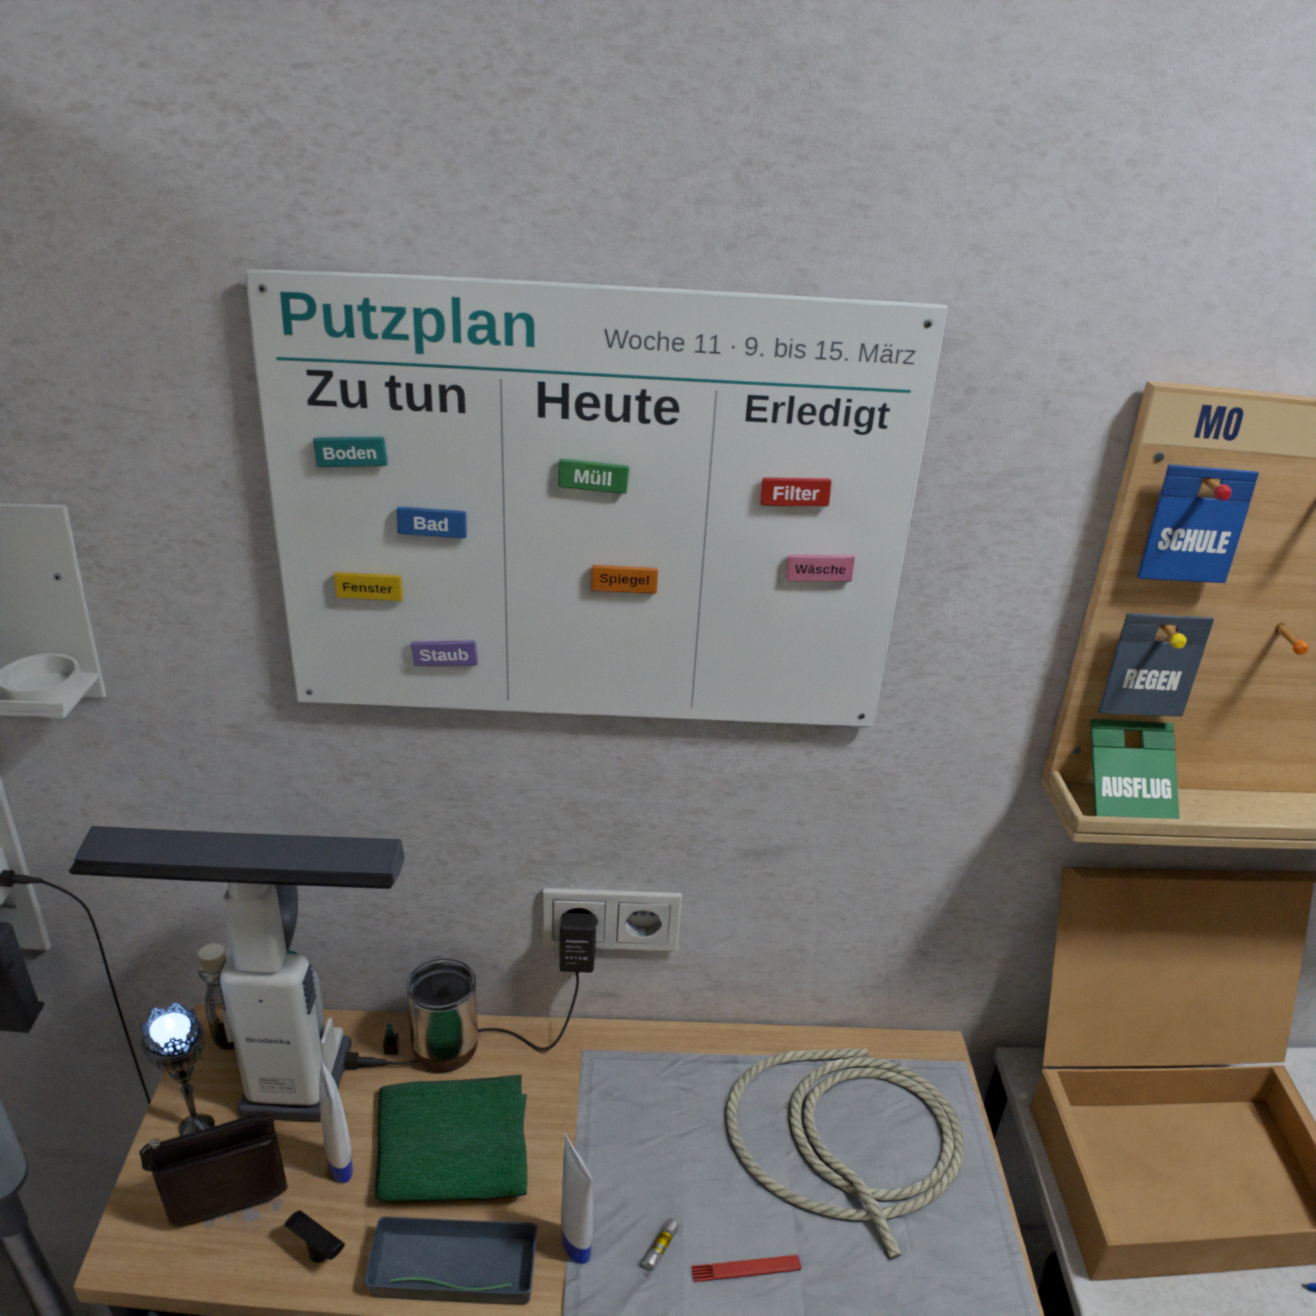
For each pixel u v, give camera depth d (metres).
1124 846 1.205
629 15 0.809
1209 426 0.947
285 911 1.133
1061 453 0.984
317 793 1.161
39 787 1.155
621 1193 1.119
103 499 0.997
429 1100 1.178
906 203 0.879
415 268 0.901
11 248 0.883
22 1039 1.348
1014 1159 1.469
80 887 1.223
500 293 0.897
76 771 1.145
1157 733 1.091
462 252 0.895
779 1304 1.021
